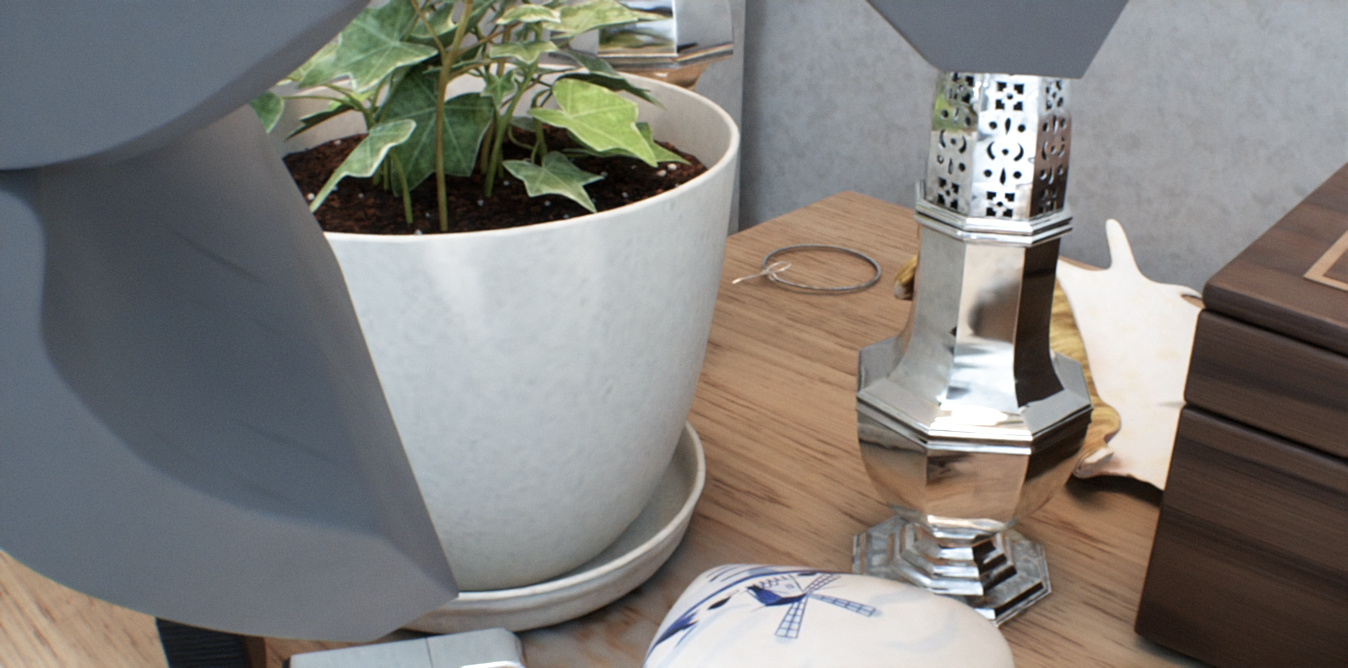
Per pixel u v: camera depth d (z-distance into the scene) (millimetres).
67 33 63
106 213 106
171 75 69
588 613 353
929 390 337
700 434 444
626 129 330
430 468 306
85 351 86
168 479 92
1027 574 372
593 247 291
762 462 430
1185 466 322
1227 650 330
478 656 273
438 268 277
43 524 87
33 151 67
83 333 88
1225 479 316
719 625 279
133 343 98
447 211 329
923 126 658
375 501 121
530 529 328
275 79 87
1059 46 120
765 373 486
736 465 428
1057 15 115
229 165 140
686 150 385
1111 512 412
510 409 302
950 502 339
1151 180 589
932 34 105
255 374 116
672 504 395
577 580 334
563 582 332
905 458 338
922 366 340
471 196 338
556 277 289
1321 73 521
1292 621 316
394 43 290
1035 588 368
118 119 69
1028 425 329
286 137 343
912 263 450
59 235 91
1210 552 325
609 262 296
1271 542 313
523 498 319
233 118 149
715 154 368
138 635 321
